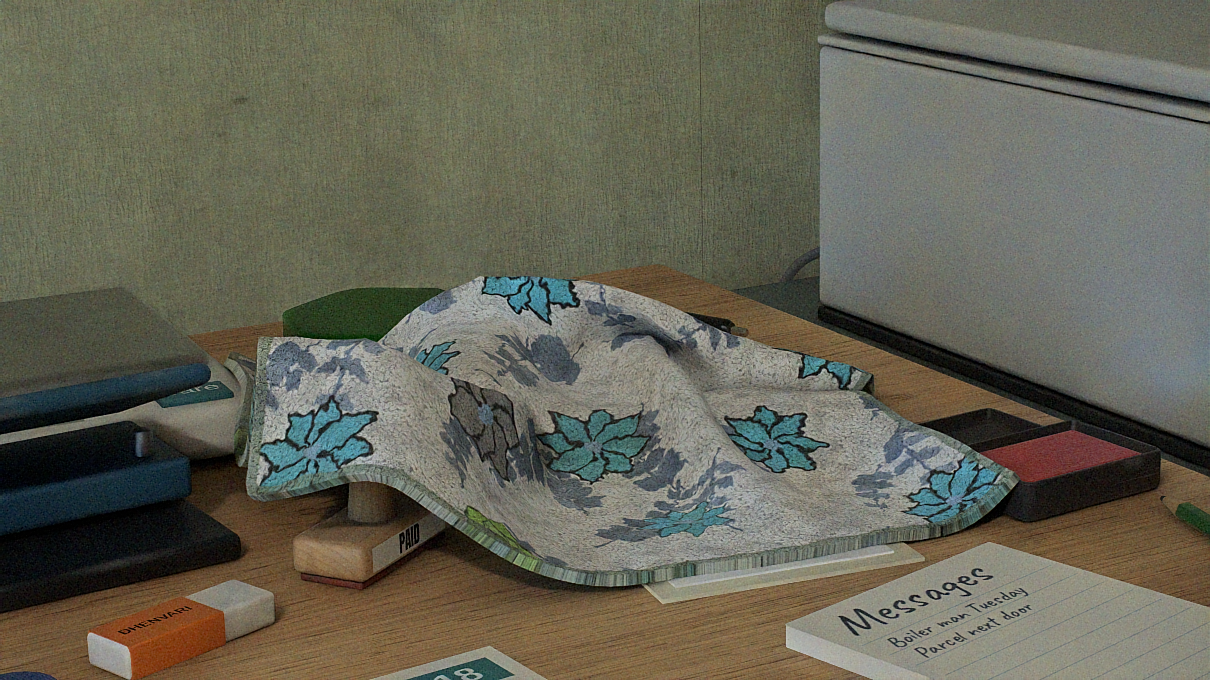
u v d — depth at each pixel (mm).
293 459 794
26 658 758
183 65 1175
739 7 1326
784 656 745
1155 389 1027
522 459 862
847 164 1215
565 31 1275
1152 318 1022
